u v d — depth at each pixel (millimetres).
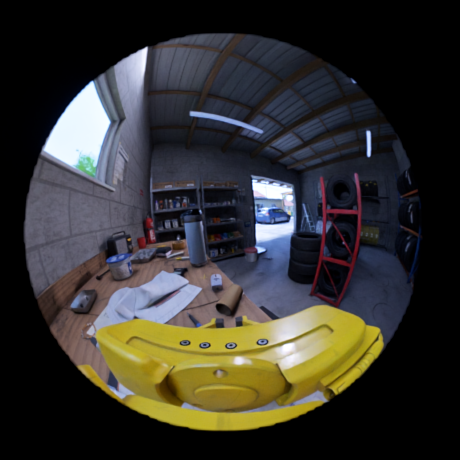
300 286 1325
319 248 1190
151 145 1771
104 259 434
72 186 166
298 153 2844
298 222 4558
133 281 335
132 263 498
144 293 224
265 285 1552
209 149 2554
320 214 3302
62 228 129
